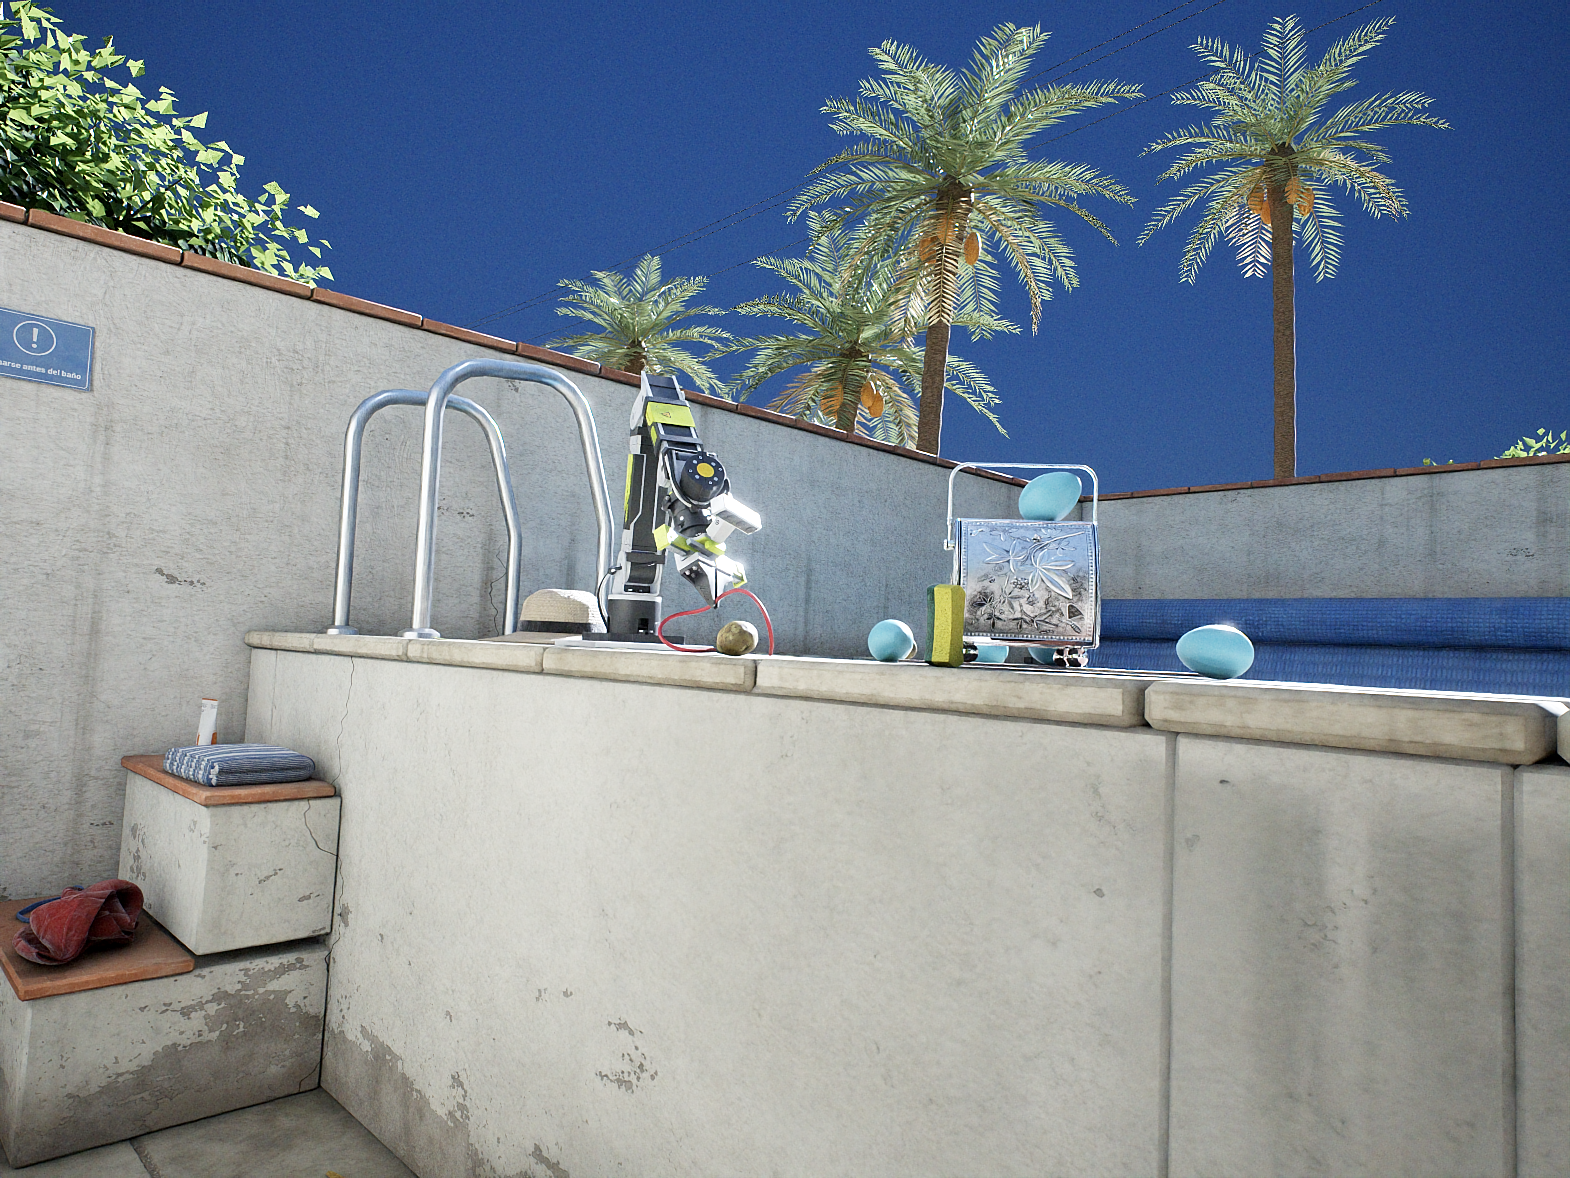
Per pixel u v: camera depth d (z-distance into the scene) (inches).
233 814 75.36
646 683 53.30
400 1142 69.21
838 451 159.92
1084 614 45.14
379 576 109.19
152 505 94.71
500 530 119.17
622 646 66.14
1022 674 36.16
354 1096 75.06
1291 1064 29.39
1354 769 28.75
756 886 45.95
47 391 89.33
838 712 43.10
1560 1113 25.03
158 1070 72.00
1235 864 30.89
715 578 57.71
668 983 49.95
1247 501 186.91
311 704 87.42
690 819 49.66
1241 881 30.73
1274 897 30.03
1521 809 26.01
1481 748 26.03
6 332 87.24
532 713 61.11
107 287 92.40
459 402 108.87
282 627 102.38
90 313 91.50
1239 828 30.88
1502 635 141.94
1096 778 34.35
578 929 55.90
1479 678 144.16
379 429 109.32
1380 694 28.01
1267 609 164.56
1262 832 30.39
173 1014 72.64
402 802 73.10
